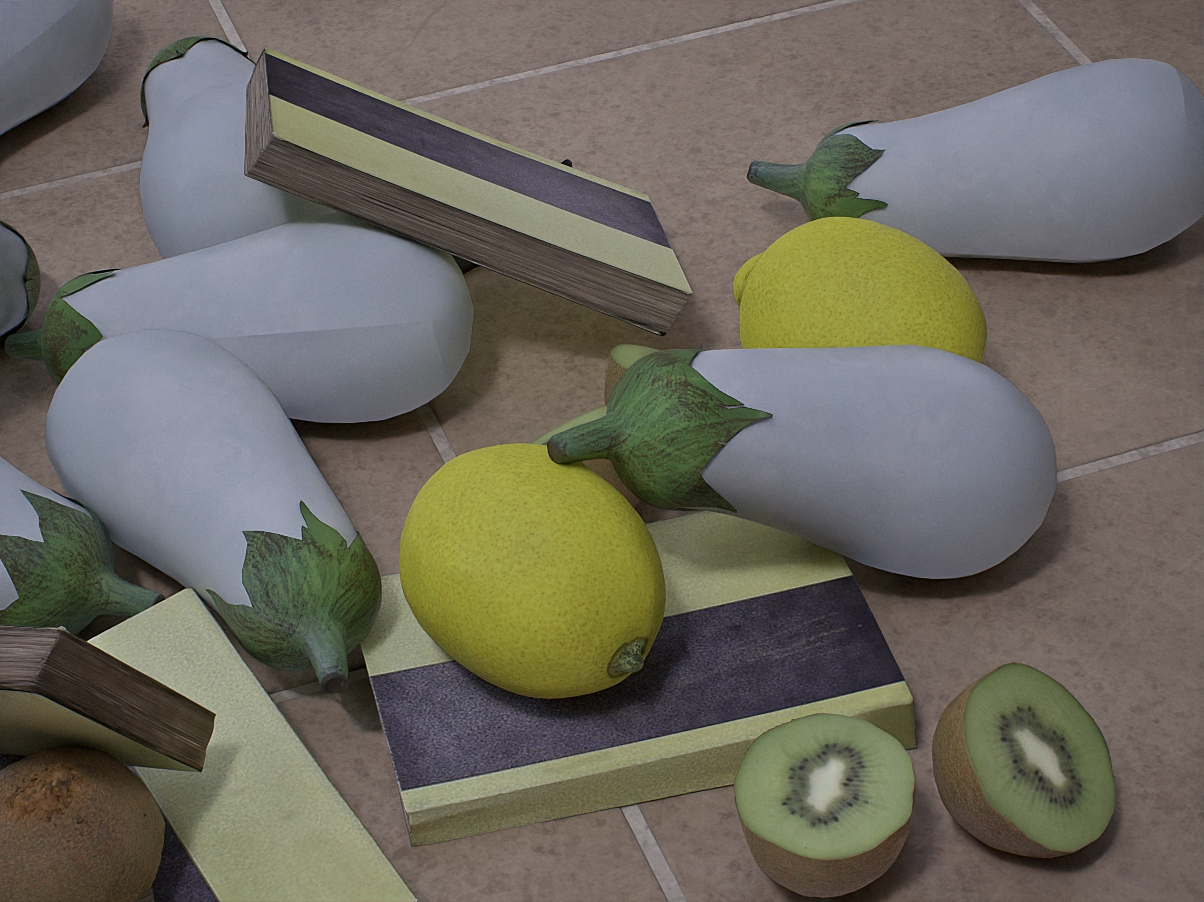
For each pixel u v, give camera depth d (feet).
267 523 2.815
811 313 3.071
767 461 2.768
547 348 3.369
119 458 2.922
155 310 3.168
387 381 3.134
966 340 3.065
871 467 2.803
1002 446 2.850
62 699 2.348
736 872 2.690
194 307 3.151
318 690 2.922
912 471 2.815
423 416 3.281
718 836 2.729
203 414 2.915
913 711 2.788
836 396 2.799
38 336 3.295
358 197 3.109
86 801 2.471
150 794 2.555
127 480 2.915
